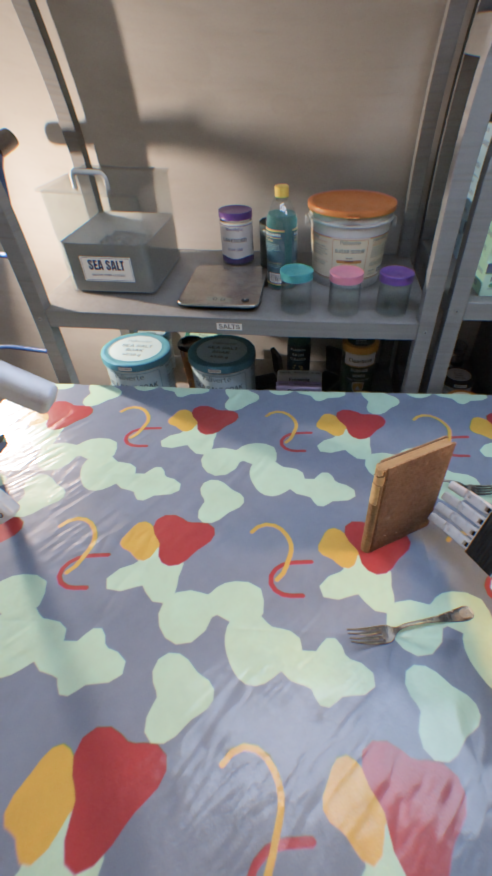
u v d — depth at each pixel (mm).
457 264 926
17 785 511
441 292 946
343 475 855
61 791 504
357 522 770
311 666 592
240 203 1289
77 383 1202
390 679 580
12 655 608
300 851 466
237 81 1122
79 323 1060
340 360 1454
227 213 1174
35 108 1203
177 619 641
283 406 1022
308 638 620
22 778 515
